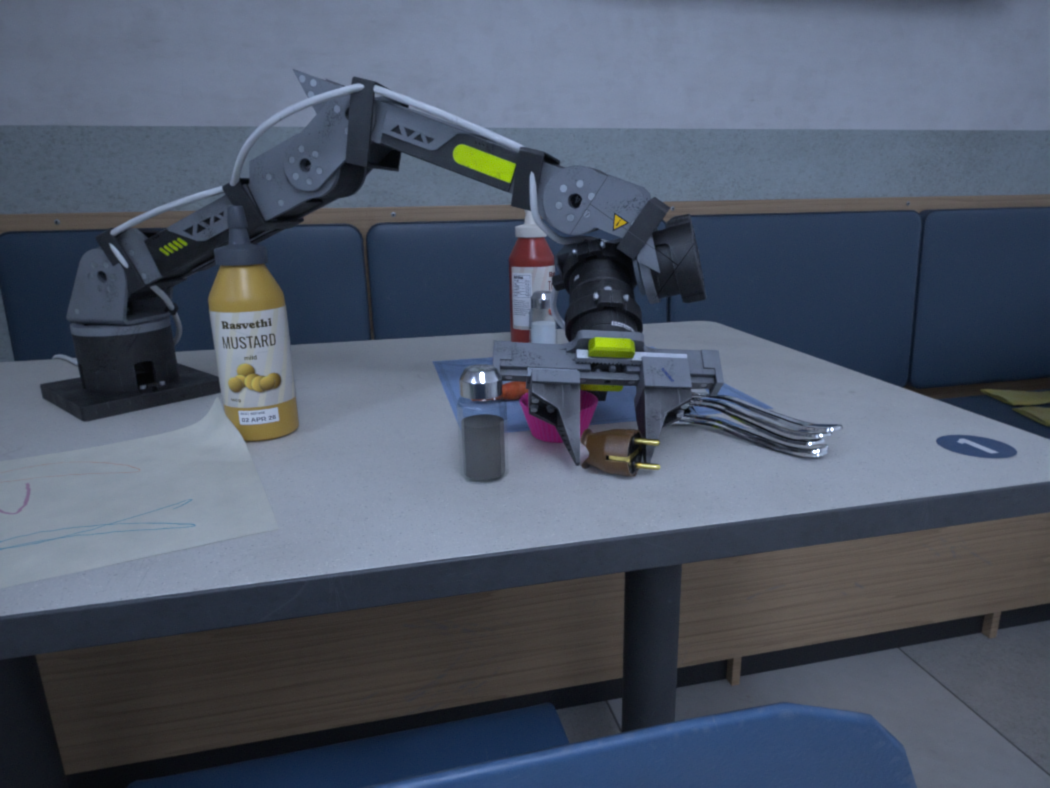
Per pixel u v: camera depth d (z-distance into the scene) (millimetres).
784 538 467
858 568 1364
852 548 1347
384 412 700
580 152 1462
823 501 483
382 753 652
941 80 1607
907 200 1656
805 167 1587
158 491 516
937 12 1561
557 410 557
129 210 1301
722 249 1534
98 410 691
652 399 542
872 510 478
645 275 582
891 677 1412
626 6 1406
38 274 1246
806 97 1544
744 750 185
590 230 579
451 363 898
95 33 1217
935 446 582
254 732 1158
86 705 1080
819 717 187
